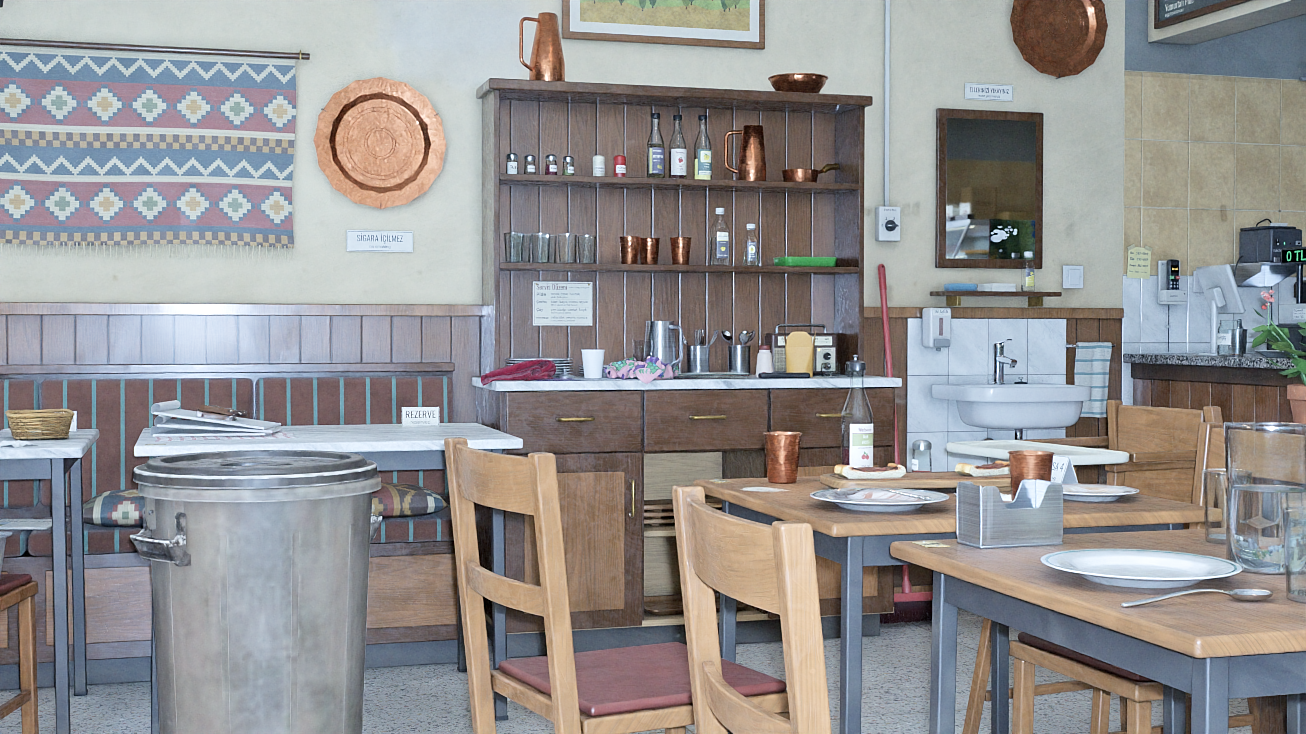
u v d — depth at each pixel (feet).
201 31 16.454
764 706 8.452
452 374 17.199
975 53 19.017
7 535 11.747
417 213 17.139
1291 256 18.134
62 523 12.596
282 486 10.724
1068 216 19.428
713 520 5.642
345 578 11.158
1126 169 19.642
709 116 17.985
